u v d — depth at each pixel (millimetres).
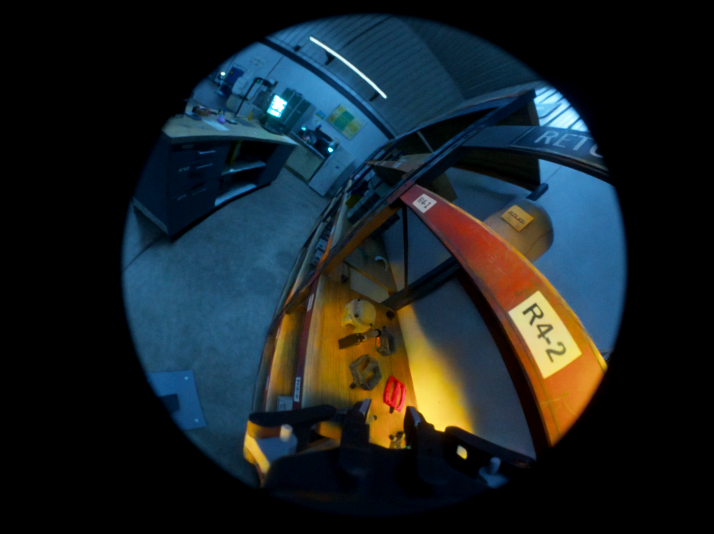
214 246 878
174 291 443
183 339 383
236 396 471
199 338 487
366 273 655
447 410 335
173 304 408
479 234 129
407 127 2847
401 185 363
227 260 951
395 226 1267
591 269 156
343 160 2953
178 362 283
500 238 110
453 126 594
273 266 1372
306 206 2655
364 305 415
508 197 539
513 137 126
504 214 176
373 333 342
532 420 114
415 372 517
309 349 291
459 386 365
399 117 2642
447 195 618
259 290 1102
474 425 240
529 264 80
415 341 604
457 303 553
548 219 125
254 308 975
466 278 520
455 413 310
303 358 274
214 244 884
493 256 108
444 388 397
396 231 1211
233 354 636
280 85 1509
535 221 138
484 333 408
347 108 2373
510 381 253
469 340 437
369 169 1227
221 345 599
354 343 328
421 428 53
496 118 200
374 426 247
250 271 1115
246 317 876
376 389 342
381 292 960
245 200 1436
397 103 2351
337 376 294
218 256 884
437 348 513
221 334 640
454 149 251
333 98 2123
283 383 435
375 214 373
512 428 153
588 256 172
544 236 134
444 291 630
